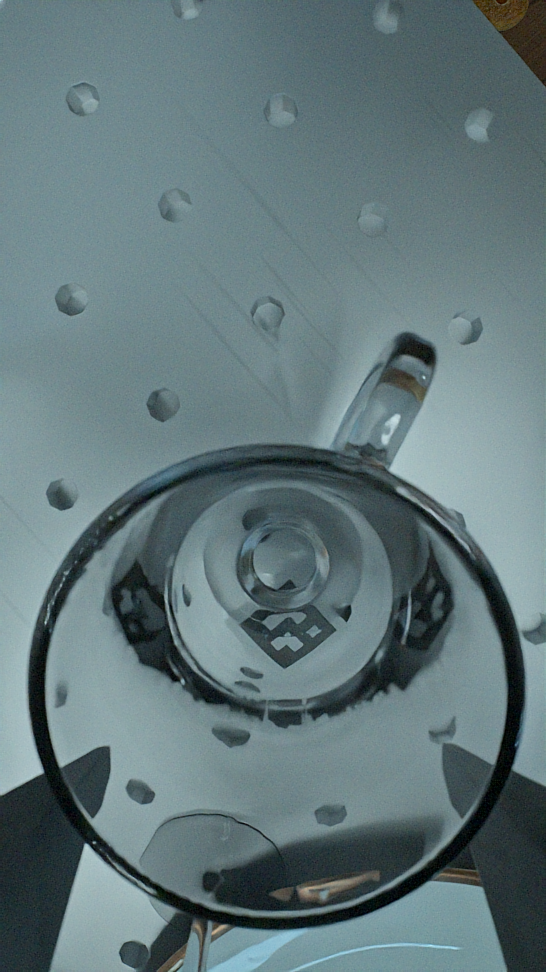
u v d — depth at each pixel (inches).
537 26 35.89
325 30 8.86
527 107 8.86
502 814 3.77
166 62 8.93
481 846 4.15
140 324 9.17
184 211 9.52
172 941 9.73
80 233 9.11
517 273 9.00
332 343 9.12
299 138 8.96
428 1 8.80
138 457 9.28
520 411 9.12
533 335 9.05
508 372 9.09
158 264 9.11
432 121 8.90
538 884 3.24
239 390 9.19
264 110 8.99
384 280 9.05
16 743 9.59
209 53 8.91
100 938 9.75
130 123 9.00
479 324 9.16
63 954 9.79
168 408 9.70
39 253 9.14
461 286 9.03
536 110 8.86
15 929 3.21
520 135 8.88
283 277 9.08
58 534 9.38
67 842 4.04
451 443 9.17
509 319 9.04
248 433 9.23
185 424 9.24
